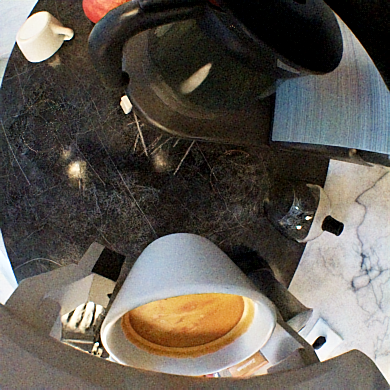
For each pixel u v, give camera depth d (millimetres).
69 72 165
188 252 66
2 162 161
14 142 163
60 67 158
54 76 159
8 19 217
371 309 204
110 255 64
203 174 260
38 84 154
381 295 194
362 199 270
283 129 198
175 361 65
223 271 55
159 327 65
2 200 172
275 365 58
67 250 224
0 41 341
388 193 216
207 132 204
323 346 269
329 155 150
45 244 211
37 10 102
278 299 224
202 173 259
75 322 258
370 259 238
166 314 63
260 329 61
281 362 57
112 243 244
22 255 200
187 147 242
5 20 208
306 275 380
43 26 97
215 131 206
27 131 166
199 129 200
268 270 297
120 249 250
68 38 144
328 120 139
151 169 235
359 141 112
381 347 138
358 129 111
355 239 277
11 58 120
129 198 236
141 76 164
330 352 245
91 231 230
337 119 130
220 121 205
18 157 170
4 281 303
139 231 252
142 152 225
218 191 275
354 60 96
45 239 209
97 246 64
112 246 245
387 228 213
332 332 264
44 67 149
